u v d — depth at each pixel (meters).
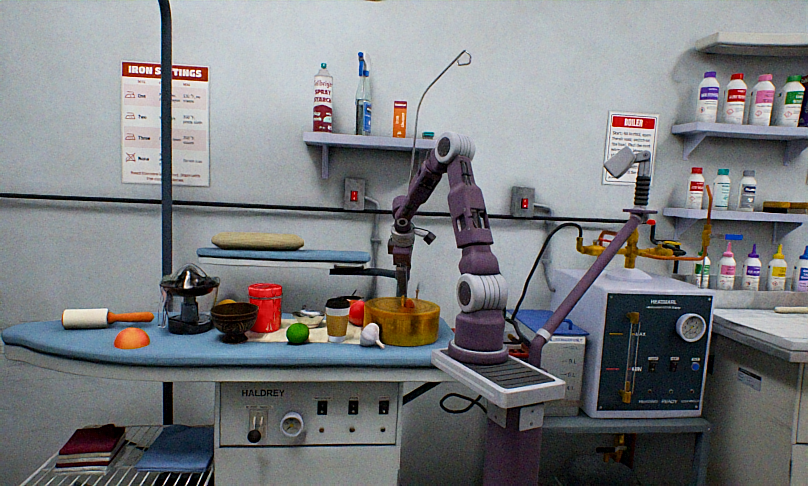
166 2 1.585
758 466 1.738
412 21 1.920
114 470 2.000
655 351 1.702
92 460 1.358
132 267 1.917
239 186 1.923
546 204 2.060
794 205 2.092
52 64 1.805
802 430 1.624
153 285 1.933
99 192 1.873
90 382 1.950
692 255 2.155
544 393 0.976
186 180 1.896
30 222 1.859
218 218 1.929
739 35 1.907
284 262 1.747
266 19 1.864
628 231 1.264
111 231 1.893
